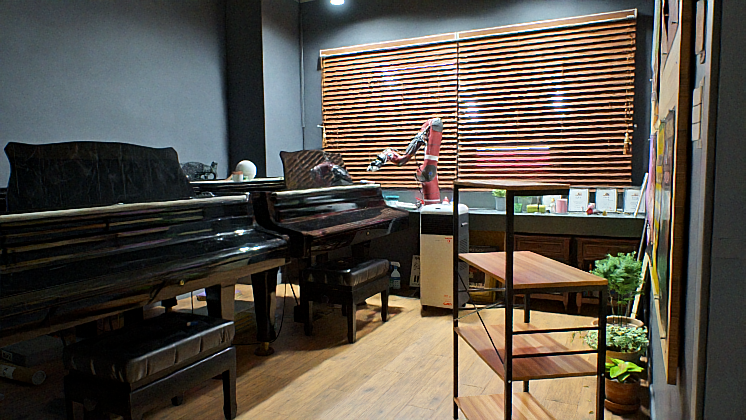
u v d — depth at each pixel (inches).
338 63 198.06
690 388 39.04
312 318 141.53
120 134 154.88
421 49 182.55
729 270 30.12
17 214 69.38
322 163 144.86
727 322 30.38
